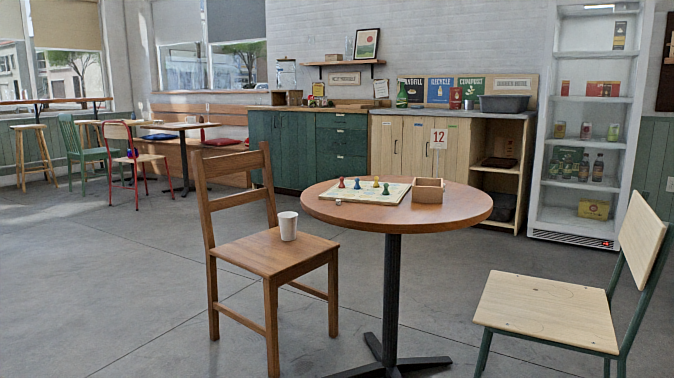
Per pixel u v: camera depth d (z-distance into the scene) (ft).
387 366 5.195
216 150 15.776
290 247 5.687
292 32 14.585
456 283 7.829
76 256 9.119
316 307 7.010
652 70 9.491
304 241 5.908
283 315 6.762
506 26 10.984
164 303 7.125
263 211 12.503
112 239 10.181
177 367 5.460
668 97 9.394
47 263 8.729
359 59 13.151
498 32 11.119
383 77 13.136
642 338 5.952
